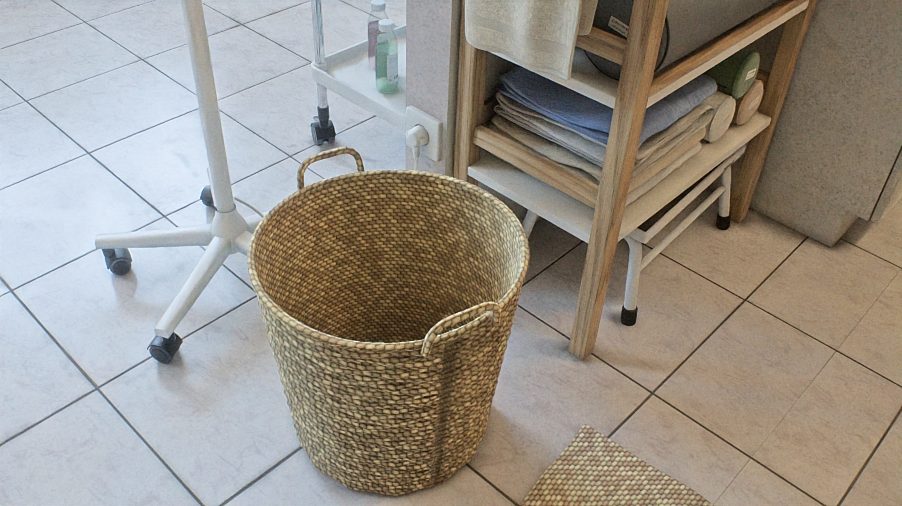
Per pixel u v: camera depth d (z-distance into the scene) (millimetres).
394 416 1074
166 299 1519
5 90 2082
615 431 1328
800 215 1733
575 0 1025
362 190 1249
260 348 1435
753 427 1343
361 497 1214
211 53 2274
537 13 1067
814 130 1621
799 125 1639
